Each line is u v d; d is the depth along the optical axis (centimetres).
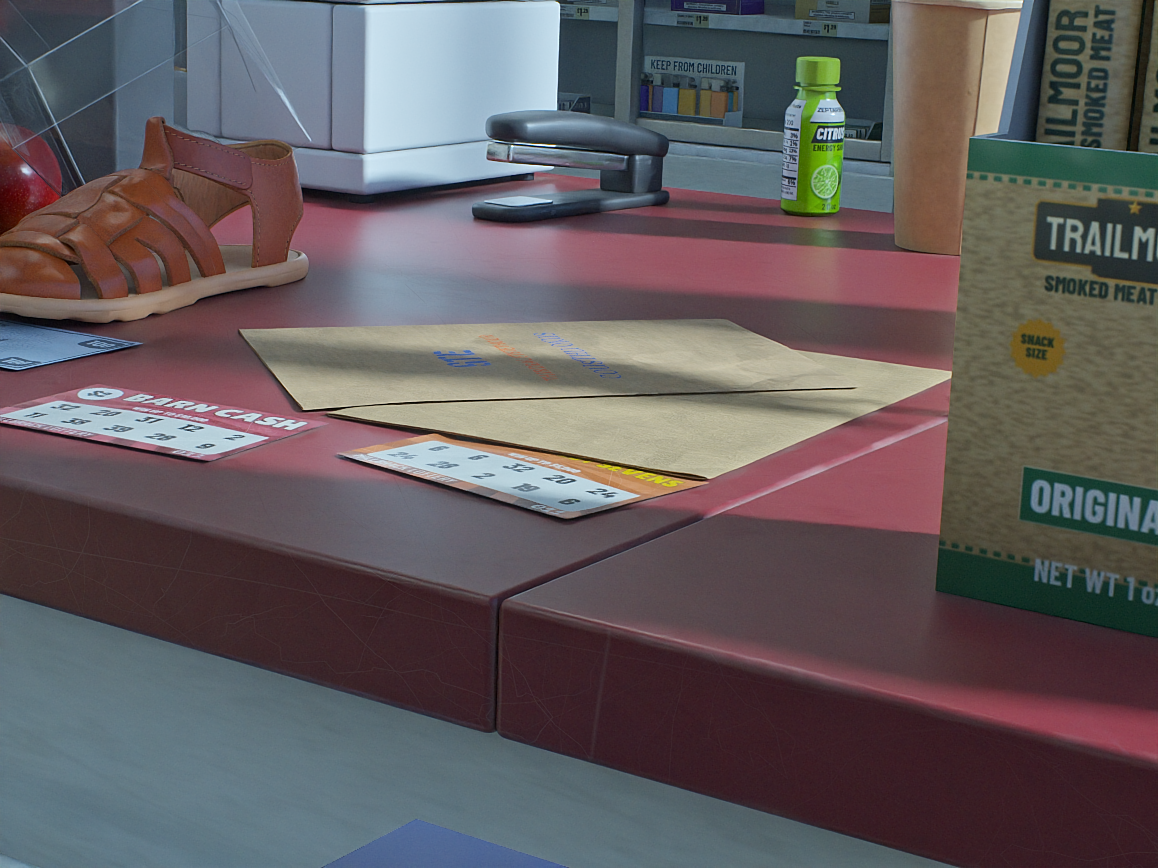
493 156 123.0
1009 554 56.7
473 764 60.2
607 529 62.8
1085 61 56.1
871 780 50.9
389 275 104.0
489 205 123.4
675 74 302.4
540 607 55.7
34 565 65.8
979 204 55.5
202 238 95.9
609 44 345.7
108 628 67.4
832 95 128.5
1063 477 55.5
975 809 49.5
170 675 66.3
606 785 57.7
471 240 115.7
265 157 103.8
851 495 67.4
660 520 63.9
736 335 90.9
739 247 116.6
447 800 60.9
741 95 298.5
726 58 334.4
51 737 69.8
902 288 105.5
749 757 52.6
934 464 71.6
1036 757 48.4
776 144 286.1
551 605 55.8
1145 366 53.8
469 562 59.2
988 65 113.4
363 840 63.0
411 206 127.8
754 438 73.4
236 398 77.5
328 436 72.5
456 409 76.2
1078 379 54.8
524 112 123.9
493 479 67.3
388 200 130.0
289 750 64.0
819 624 55.0
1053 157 54.2
